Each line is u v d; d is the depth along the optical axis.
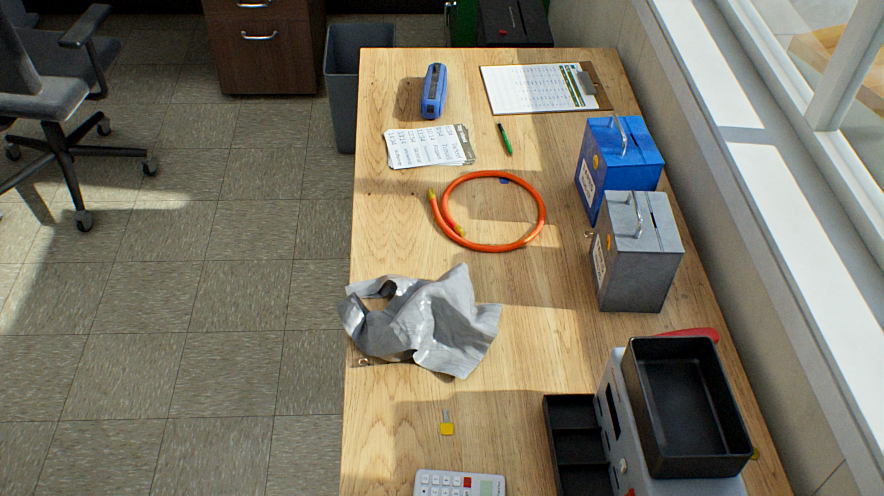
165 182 2.757
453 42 3.360
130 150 2.698
